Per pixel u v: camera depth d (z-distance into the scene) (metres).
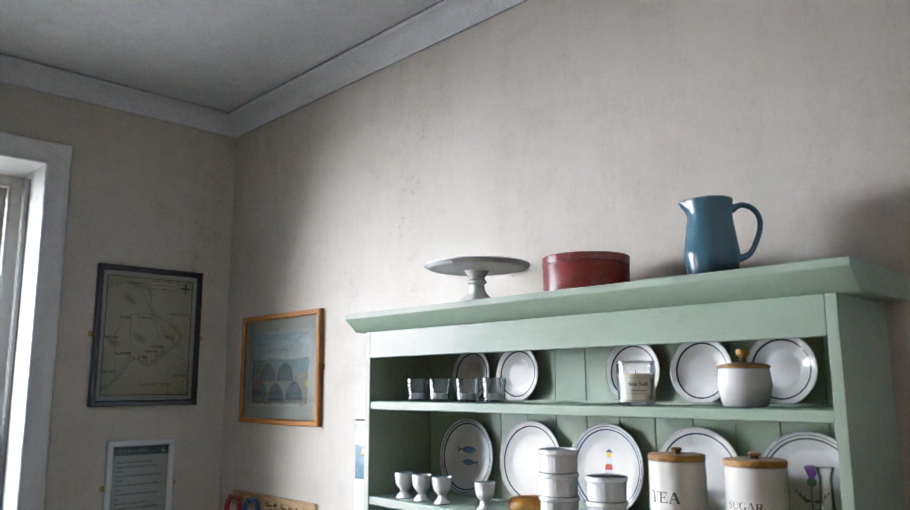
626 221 1.878
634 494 1.707
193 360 3.140
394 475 2.135
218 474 3.169
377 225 2.600
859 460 1.236
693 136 1.772
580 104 2.024
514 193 2.159
